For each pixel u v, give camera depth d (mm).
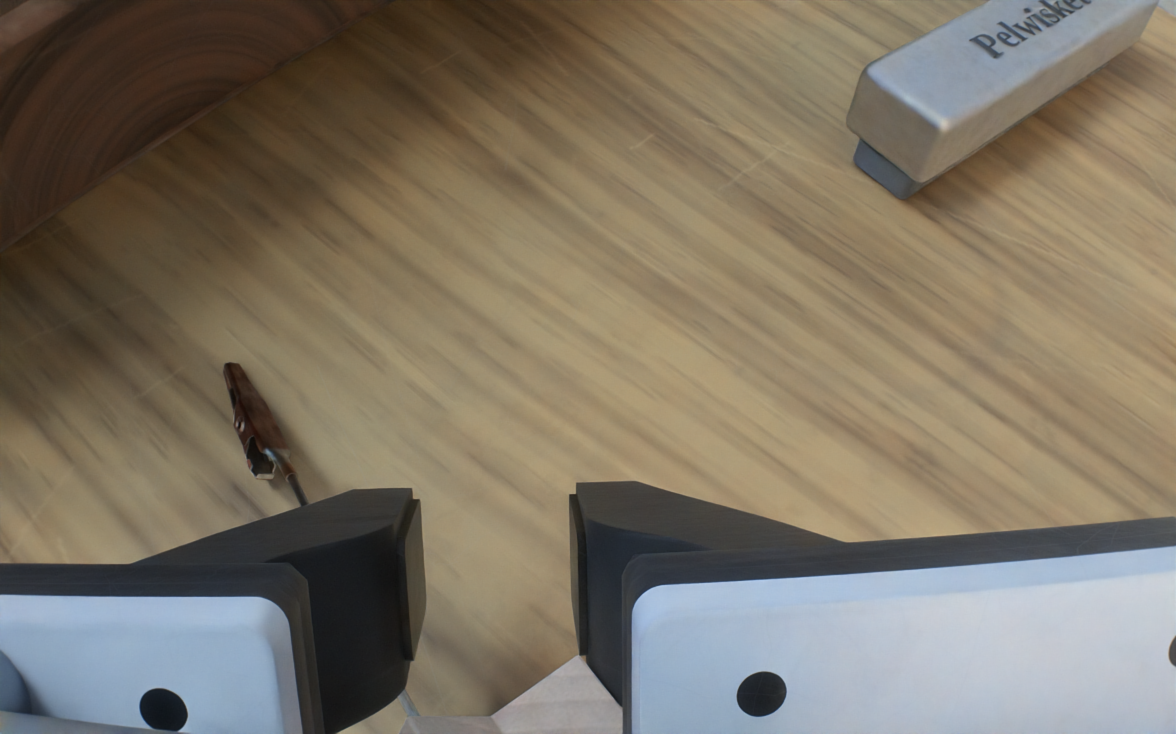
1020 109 216
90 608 51
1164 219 223
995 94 200
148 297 198
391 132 228
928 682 53
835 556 59
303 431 181
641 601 54
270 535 101
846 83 244
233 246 206
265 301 198
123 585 55
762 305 202
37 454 176
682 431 184
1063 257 213
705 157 226
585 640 111
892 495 178
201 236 208
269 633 51
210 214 212
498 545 170
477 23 253
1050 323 202
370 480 176
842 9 263
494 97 236
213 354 190
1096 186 228
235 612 51
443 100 235
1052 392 192
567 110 234
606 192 218
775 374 192
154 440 179
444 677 156
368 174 220
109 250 205
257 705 51
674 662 52
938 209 220
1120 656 54
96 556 165
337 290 200
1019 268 211
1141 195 227
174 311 196
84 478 174
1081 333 201
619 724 103
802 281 206
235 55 191
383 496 120
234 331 194
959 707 54
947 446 184
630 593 57
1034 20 217
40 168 169
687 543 96
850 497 177
